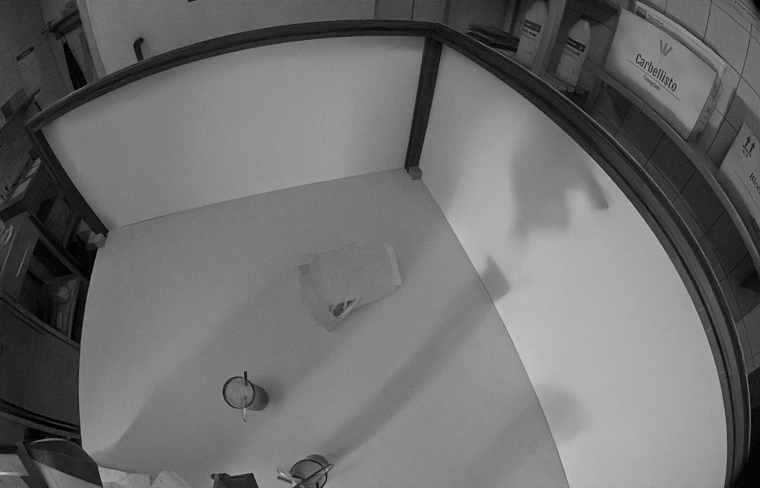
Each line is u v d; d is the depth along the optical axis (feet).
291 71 2.270
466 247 2.777
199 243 2.799
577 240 1.416
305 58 2.210
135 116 2.027
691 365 0.548
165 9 1.905
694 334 0.574
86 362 1.810
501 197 2.101
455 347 2.196
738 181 0.539
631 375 0.961
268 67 2.175
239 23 2.343
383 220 3.046
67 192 2.115
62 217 5.023
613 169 0.981
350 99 2.663
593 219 1.270
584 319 1.390
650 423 0.710
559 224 1.551
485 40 2.655
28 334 2.580
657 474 0.460
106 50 1.909
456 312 2.399
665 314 0.785
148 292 2.395
